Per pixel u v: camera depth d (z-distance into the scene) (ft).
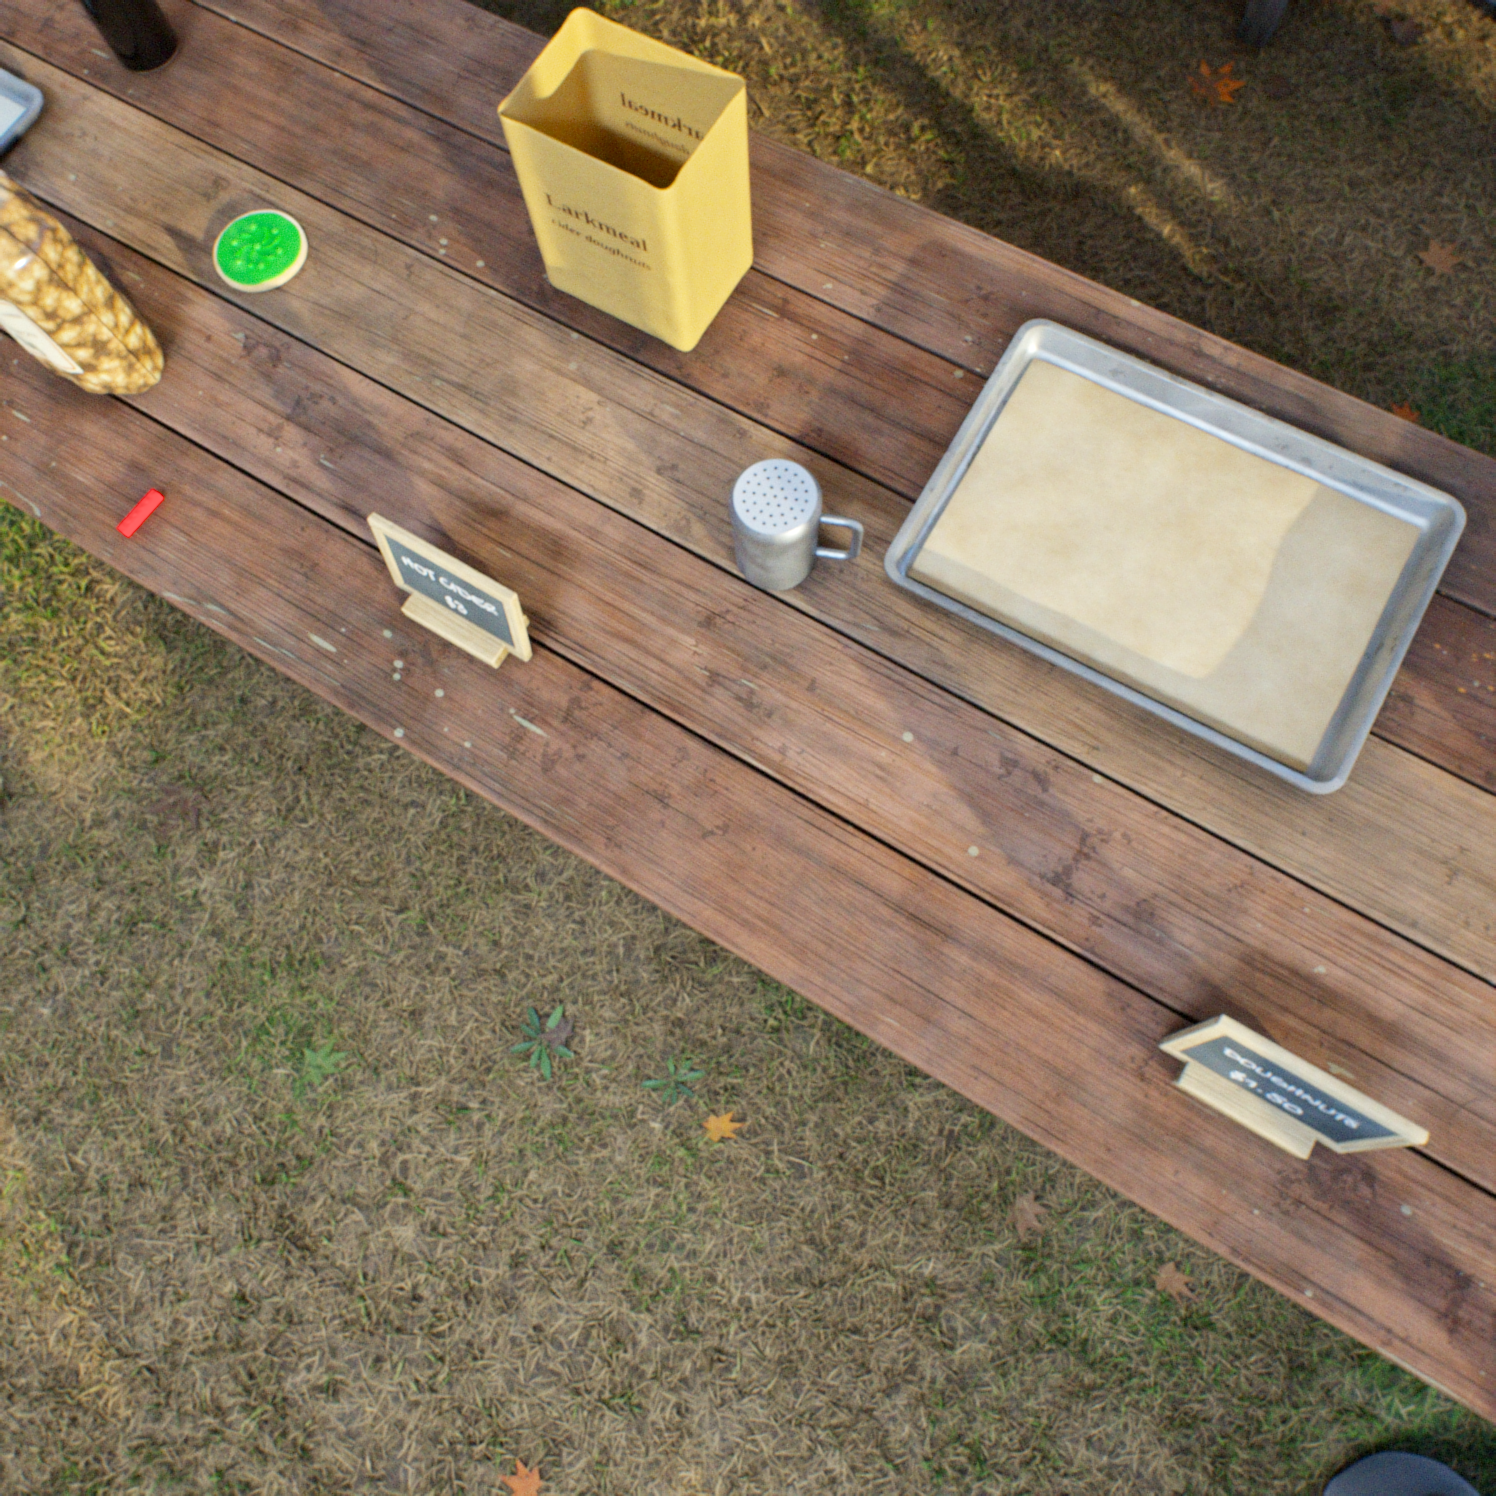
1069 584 3.022
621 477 3.231
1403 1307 2.509
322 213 3.568
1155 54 7.158
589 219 2.985
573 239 3.119
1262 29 7.024
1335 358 6.448
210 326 3.476
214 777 6.254
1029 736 2.972
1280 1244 2.562
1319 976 2.717
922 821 2.891
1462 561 2.982
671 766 2.980
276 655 3.151
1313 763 2.850
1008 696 2.968
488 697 3.071
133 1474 5.281
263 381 3.406
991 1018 2.744
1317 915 2.757
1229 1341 5.139
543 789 2.987
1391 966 2.711
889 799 2.913
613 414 3.290
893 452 3.191
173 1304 5.499
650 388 3.306
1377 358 6.472
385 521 2.856
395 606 3.167
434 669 3.105
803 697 3.006
